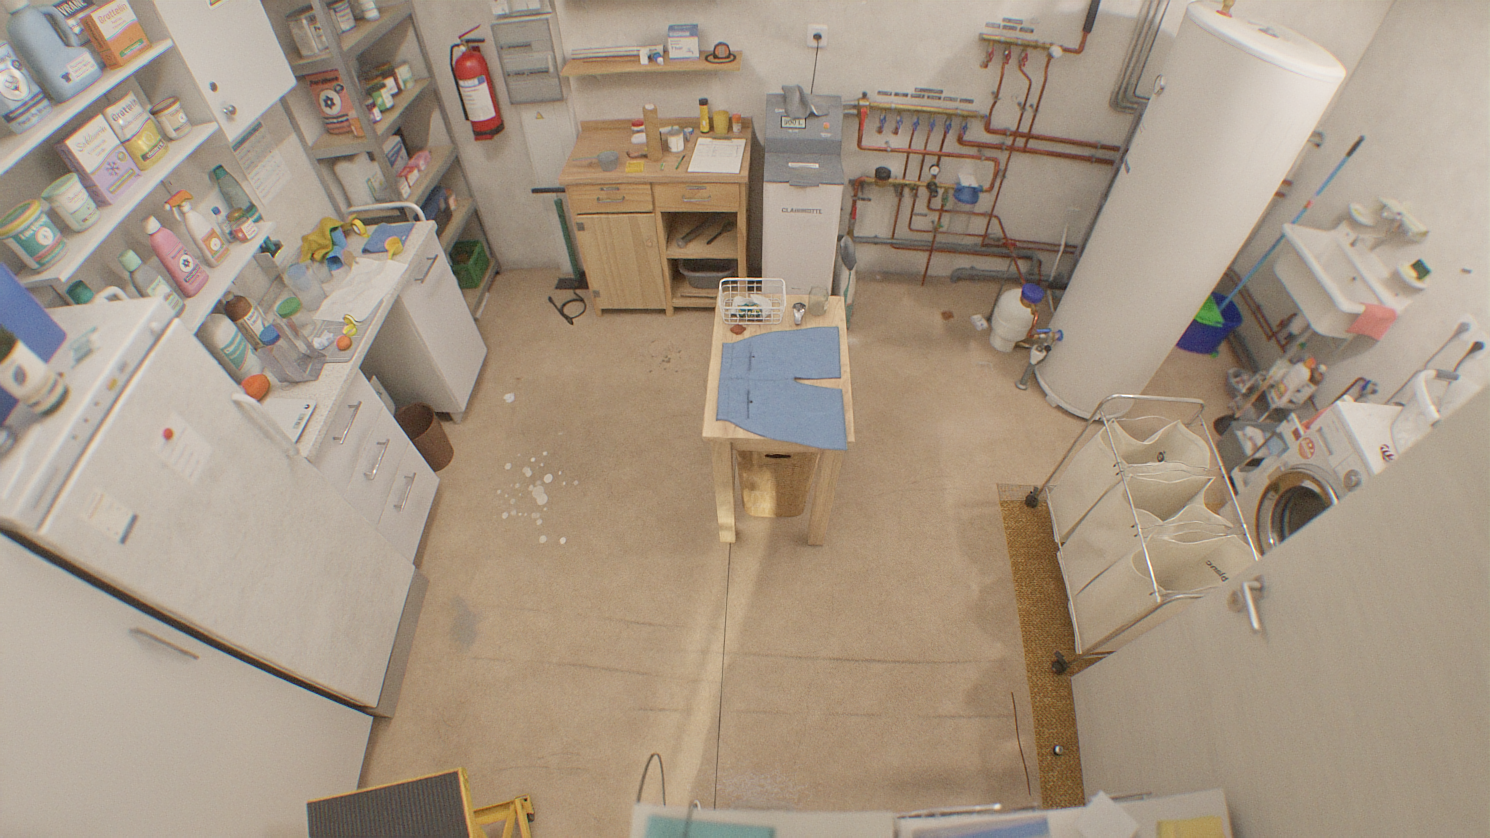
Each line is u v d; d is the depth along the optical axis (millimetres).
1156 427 2720
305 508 1531
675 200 2516
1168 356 2997
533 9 2120
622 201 2523
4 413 817
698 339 3026
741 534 2425
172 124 1290
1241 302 2975
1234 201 1675
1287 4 1835
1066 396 2682
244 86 1467
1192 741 1323
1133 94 2316
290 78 1656
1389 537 831
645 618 2226
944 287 3262
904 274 3318
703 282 3037
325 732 1626
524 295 3240
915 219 3022
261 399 1707
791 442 1792
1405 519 800
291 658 1440
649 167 2439
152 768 989
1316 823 877
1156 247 1945
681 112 2596
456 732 1960
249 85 1486
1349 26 1831
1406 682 752
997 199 2804
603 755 1938
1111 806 1090
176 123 1297
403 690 2036
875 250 3207
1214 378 2912
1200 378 2910
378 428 1986
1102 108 2397
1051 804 1807
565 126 2587
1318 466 1831
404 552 2164
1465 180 1545
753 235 3169
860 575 2322
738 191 2471
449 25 2212
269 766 1363
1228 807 1138
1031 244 3083
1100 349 2394
